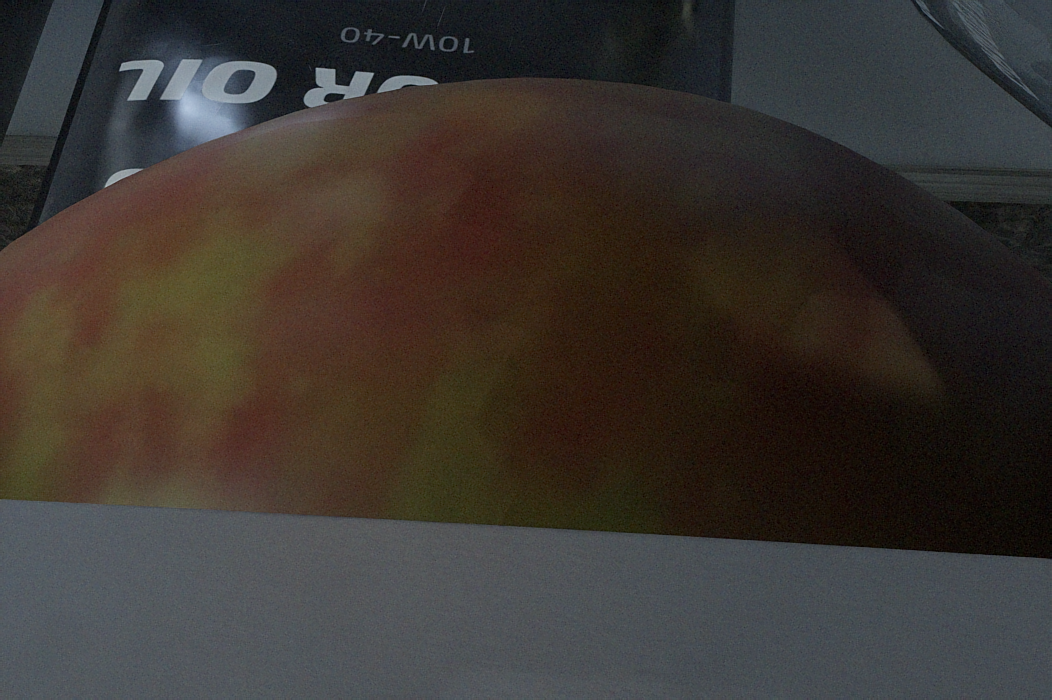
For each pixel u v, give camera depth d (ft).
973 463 0.373
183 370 0.384
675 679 0.190
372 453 0.364
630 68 1.414
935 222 0.423
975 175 4.760
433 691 0.187
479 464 0.360
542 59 1.416
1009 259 0.430
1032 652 0.197
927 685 0.190
